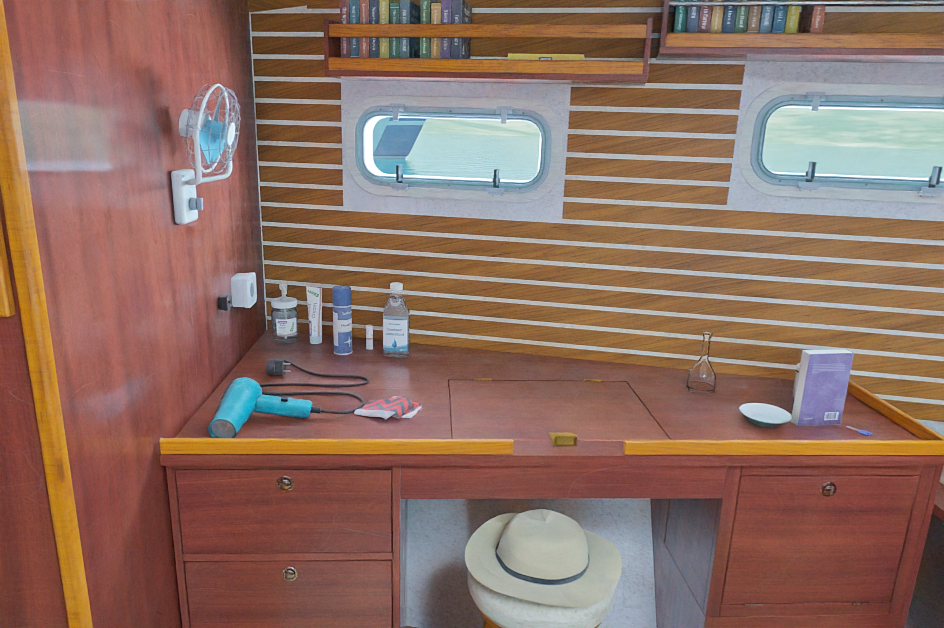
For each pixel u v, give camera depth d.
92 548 1.009
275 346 1.872
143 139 1.163
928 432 1.391
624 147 1.685
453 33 1.577
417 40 1.691
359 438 1.334
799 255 1.663
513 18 1.663
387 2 1.613
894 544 1.408
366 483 1.298
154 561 1.237
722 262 1.706
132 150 1.121
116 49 1.060
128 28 1.100
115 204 1.065
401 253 1.886
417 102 1.763
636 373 1.752
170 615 1.317
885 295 1.645
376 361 1.778
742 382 1.712
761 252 1.680
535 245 1.796
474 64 1.575
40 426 0.881
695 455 1.308
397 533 1.332
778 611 1.437
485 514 1.875
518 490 1.322
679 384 1.683
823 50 1.418
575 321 1.826
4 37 0.767
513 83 1.699
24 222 0.813
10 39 0.797
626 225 1.737
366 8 1.627
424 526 1.898
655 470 1.328
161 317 1.252
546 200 1.763
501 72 1.568
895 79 1.528
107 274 1.042
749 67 1.584
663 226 1.718
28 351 0.854
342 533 1.325
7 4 0.790
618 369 1.778
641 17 1.602
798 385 1.452
